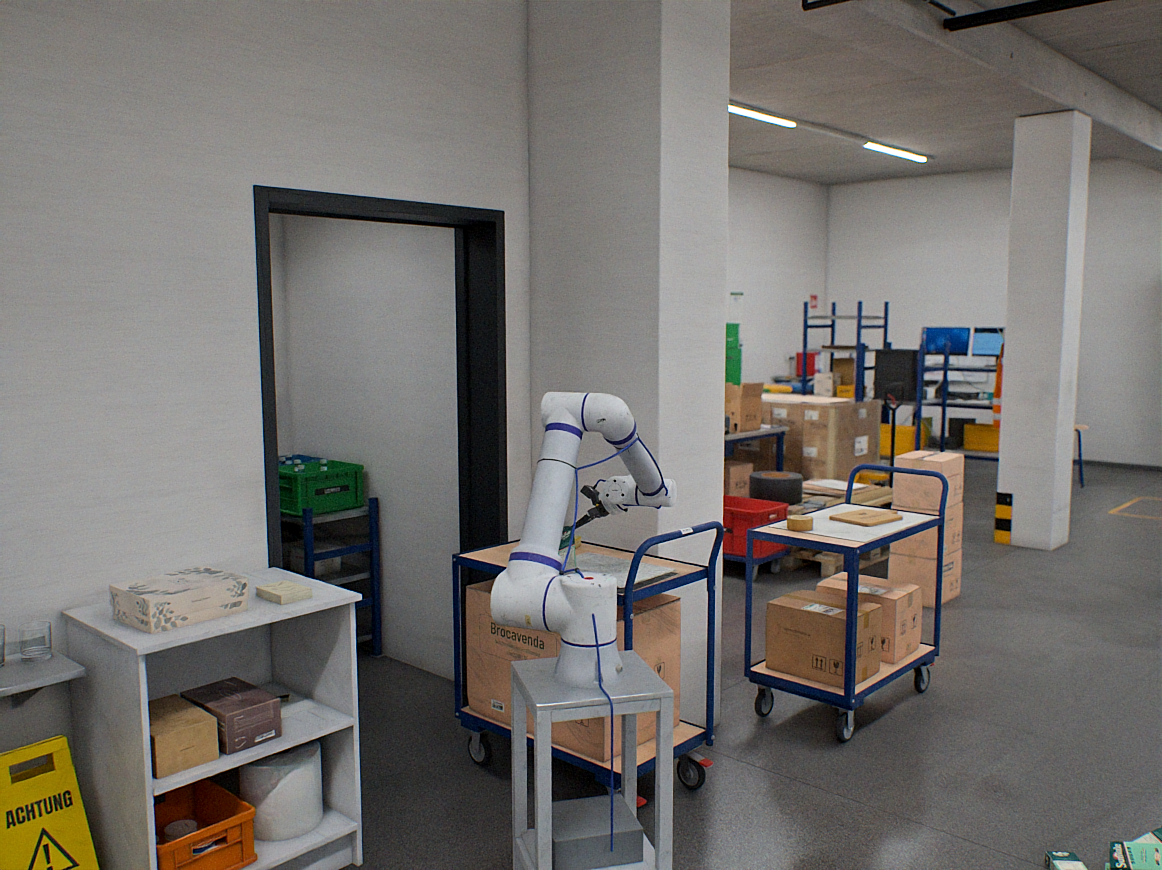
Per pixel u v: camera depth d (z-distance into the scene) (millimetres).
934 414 13088
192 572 3014
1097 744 4147
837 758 4020
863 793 3725
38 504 2907
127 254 3039
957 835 3424
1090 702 4596
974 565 7115
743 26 6214
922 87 7882
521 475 4352
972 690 4746
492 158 4087
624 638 3326
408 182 3787
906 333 13247
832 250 13858
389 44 3676
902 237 13167
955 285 12753
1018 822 3511
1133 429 11519
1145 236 11263
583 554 3891
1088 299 11718
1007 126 9518
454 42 3897
